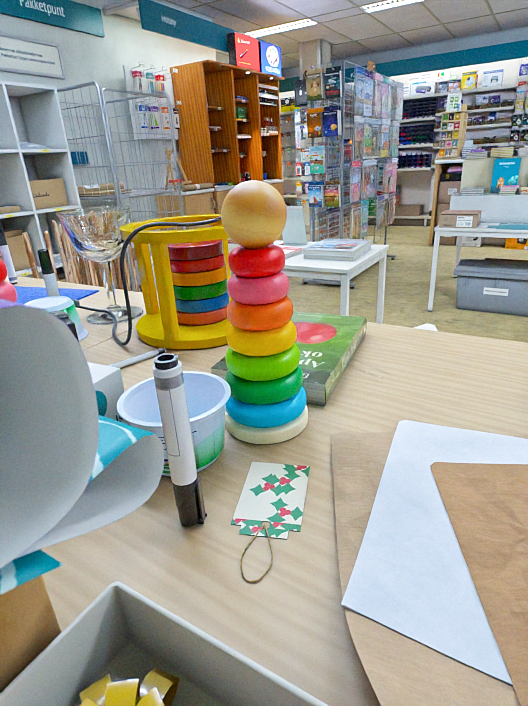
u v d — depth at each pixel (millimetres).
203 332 643
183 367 571
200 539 308
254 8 4785
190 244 641
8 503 130
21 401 145
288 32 5763
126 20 4064
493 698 204
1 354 143
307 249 2079
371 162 4219
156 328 670
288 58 7245
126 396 382
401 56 7000
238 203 341
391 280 4337
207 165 4671
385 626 232
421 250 5579
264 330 380
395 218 7549
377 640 220
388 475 350
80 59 3745
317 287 4248
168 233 562
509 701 204
